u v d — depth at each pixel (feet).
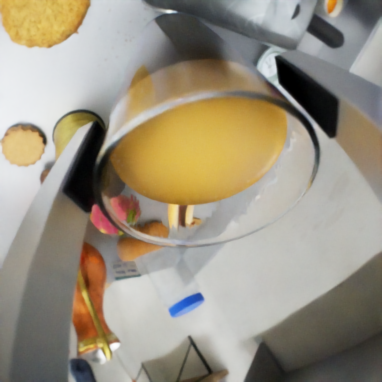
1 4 0.377
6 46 0.501
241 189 0.296
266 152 0.251
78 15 0.557
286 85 0.192
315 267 1.468
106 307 5.835
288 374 1.478
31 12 0.454
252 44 1.035
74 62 0.699
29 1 0.423
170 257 2.457
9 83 0.598
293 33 0.824
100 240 1.578
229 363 2.127
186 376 2.820
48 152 0.899
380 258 1.108
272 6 0.861
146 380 4.160
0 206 0.907
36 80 0.658
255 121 0.214
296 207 1.595
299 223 1.577
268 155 0.256
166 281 3.046
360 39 1.035
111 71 0.810
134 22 0.703
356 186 1.246
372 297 1.120
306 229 1.533
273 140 0.238
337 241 1.348
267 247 1.798
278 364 1.633
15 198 0.939
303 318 1.512
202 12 0.745
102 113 0.926
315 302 1.447
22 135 0.739
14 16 0.429
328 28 0.832
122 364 4.973
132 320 4.261
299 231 1.577
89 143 0.201
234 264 2.079
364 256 1.194
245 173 0.275
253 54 1.088
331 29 0.839
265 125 0.220
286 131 0.225
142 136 0.208
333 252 1.367
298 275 1.573
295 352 1.531
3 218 0.963
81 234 0.166
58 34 0.567
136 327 4.132
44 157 0.903
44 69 0.649
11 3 0.392
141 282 3.703
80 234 0.165
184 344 2.797
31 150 0.809
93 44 0.689
